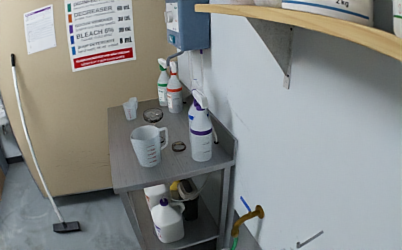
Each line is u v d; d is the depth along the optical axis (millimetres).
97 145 1570
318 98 465
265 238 798
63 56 1220
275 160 677
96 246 1426
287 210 642
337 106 414
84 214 1701
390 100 280
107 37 1277
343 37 175
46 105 1303
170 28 1021
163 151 1013
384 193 302
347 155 402
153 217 1134
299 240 587
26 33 1043
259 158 768
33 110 1276
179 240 1205
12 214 1524
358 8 190
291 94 555
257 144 766
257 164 788
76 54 1248
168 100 1310
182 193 1229
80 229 1524
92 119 1474
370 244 320
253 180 834
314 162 509
